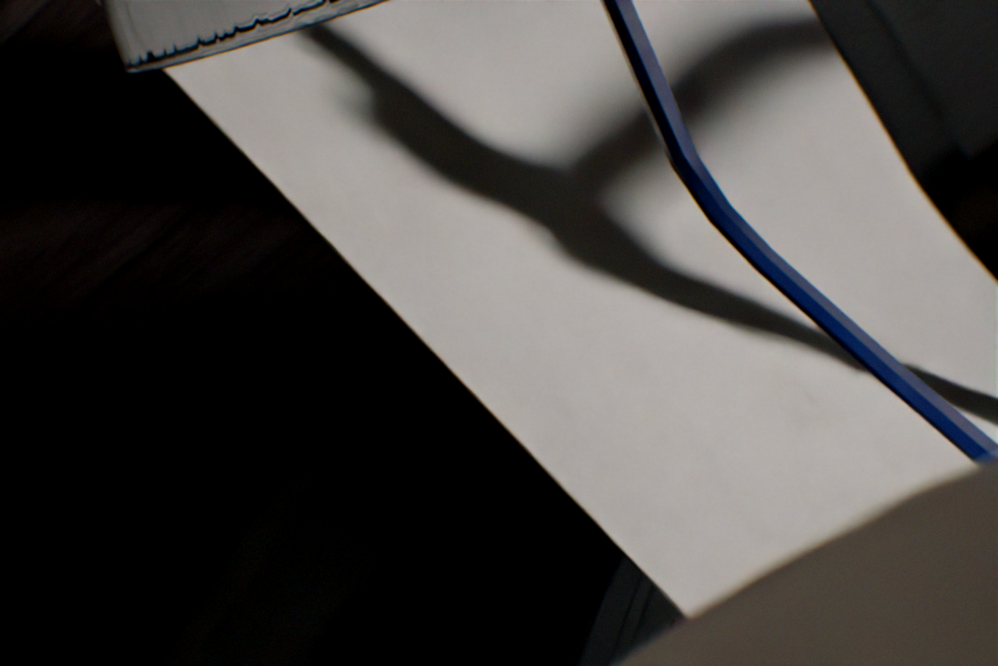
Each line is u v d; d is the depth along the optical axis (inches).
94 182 52.33
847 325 11.72
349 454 54.09
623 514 14.71
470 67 13.17
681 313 13.68
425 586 55.77
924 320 13.18
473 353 14.35
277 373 53.36
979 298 12.98
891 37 2.89
